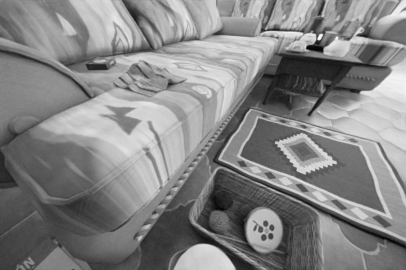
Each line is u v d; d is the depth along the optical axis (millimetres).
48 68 228
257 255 453
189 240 484
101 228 208
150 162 226
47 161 180
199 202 469
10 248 456
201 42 884
